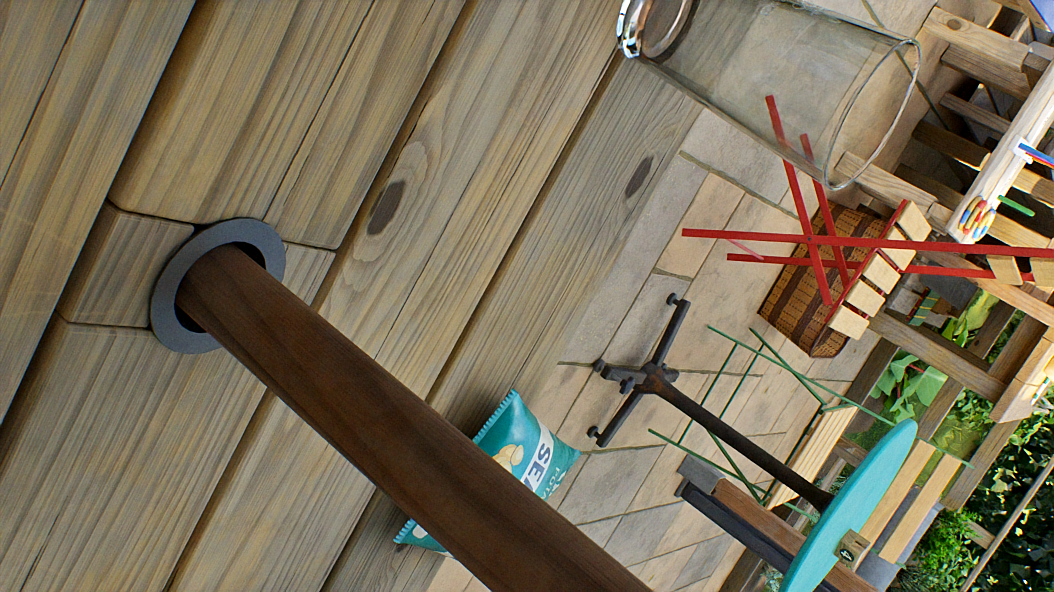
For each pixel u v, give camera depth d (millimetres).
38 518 467
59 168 381
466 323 664
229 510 575
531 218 657
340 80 465
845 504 2430
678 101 718
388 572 767
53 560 489
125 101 387
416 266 586
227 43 408
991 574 9445
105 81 376
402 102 504
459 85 530
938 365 3829
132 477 500
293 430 581
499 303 680
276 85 438
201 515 570
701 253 2933
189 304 459
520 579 364
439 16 491
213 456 538
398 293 587
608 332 2733
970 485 5142
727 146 2677
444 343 654
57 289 409
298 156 470
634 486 3606
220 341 453
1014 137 3173
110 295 431
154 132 407
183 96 405
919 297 4262
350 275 545
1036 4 3332
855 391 5450
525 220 658
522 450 738
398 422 401
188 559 574
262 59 425
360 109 484
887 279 2723
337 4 440
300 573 671
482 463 391
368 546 721
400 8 469
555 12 558
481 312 670
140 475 504
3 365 409
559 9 560
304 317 439
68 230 398
